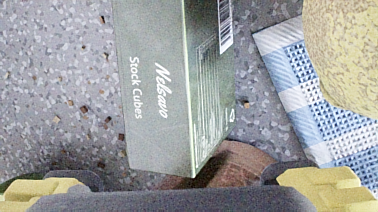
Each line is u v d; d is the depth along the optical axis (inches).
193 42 9.43
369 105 8.09
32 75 13.32
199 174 10.72
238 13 10.98
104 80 12.63
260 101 11.48
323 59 8.20
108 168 13.48
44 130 13.78
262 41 10.94
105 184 13.69
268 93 11.35
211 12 10.01
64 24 12.49
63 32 12.57
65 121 13.44
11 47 13.25
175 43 9.21
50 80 13.17
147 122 9.94
